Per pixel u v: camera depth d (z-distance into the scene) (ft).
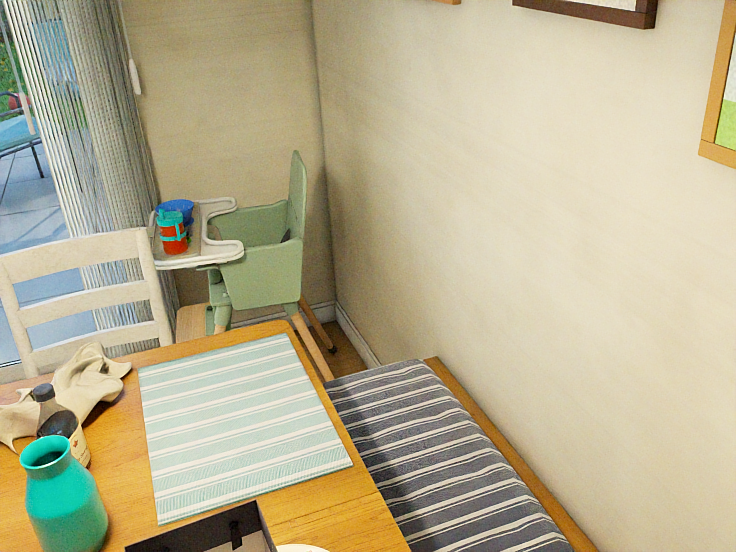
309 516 3.524
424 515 4.549
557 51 3.738
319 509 3.563
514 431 5.262
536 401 4.826
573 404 4.369
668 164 3.140
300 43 8.031
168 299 8.820
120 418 4.301
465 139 4.988
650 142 3.219
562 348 4.351
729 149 2.721
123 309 8.462
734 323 2.972
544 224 4.238
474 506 4.594
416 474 4.882
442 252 5.834
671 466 3.580
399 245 6.811
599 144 3.574
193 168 8.222
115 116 7.681
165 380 4.617
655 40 3.049
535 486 4.959
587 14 3.343
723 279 2.977
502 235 4.775
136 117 7.681
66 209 7.604
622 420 3.906
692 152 2.989
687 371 3.315
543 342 4.559
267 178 8.618
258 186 8.621
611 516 4.227
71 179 7.516
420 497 4.695
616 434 3.991
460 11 4.649
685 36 2.885
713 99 2.738
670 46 2.975
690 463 3.435
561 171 3.947
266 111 8.239
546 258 4.301
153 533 3.475
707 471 3.330
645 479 3.818
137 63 7.487
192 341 5.045
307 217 9.058
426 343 6.686
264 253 6.724
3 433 4.098
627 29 3.199
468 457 5.014
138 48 7.425
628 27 3.190
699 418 3.305
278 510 3.570
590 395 4.162
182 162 8.142
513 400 5.165
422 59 5.381
